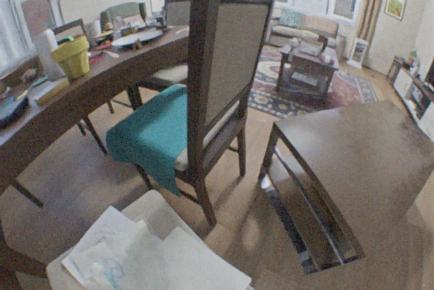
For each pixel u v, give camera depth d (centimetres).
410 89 160.3
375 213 39.8
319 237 62.0
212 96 38.5
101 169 109.4
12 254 25.2
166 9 105.6
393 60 219.9
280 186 81.2
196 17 22.1
